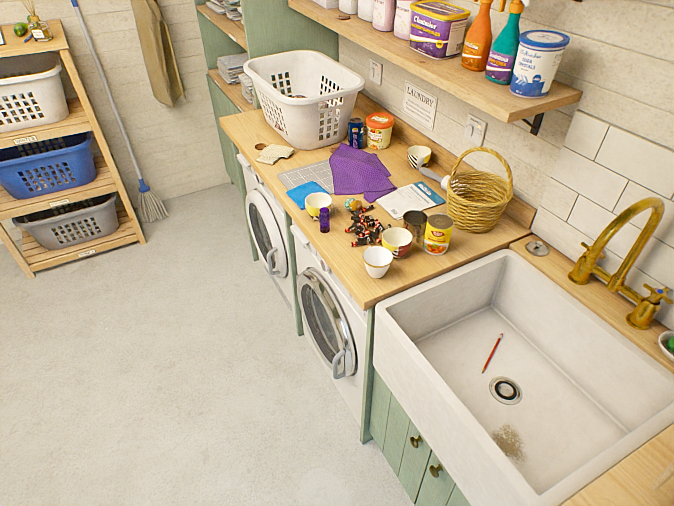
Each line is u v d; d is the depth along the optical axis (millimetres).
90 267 2633
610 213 1143
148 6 2274
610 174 1109
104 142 2311
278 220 1918
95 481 1730
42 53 2272
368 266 1203
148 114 2745
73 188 2454
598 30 1038
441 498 1308
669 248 1043
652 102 987
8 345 2219
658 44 941
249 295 2448
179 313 2357
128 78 2575
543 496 839
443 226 1259
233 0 2180
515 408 1217
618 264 1171
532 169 1334
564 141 1192
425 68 1247
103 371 2097
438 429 1079
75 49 2375
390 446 1574
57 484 1725
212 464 1769
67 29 2309
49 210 2737
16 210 2311
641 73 987
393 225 1425
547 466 1102
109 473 1751
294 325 2287
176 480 1727
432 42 1280
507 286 1395
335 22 1601
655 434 927
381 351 1244
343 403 1957
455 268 1304
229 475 1737
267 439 1841
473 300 1416
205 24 2559
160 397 1992
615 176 1099
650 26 944
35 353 2180
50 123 2220
